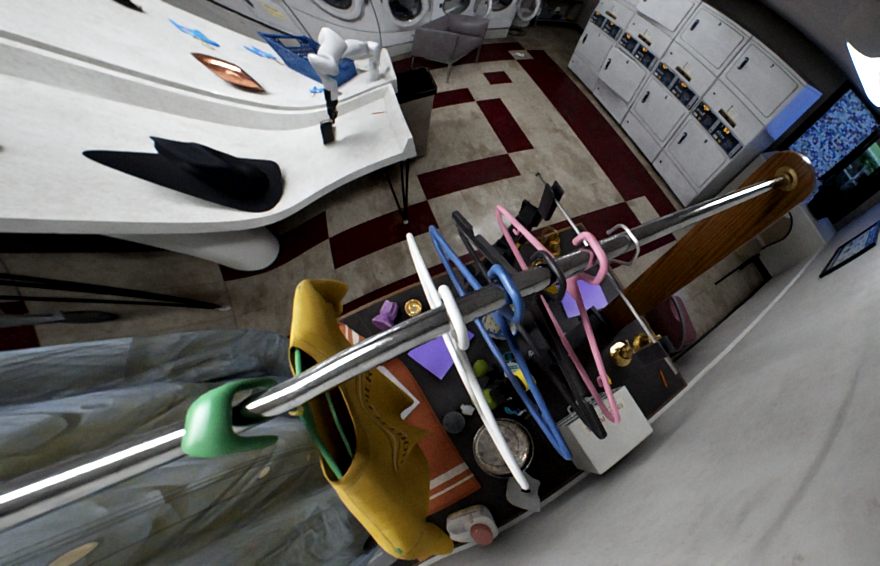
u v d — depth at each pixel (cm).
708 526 50.8
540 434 121.7
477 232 248.0
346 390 32.5
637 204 336.9
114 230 89.5
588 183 320.9
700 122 301.6
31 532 22.4
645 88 331.2
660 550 50.6
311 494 35.7
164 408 27.8
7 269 126.5
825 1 69.0
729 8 287.5
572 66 398.5
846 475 36.6
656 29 281.3
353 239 200.6
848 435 46.9
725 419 97.8
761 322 194.2
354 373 20.6
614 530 68.2
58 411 25.3
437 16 277.3
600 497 93.4
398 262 211.0
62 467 13.2
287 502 32.6
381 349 22.1
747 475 60.7
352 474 23.2
